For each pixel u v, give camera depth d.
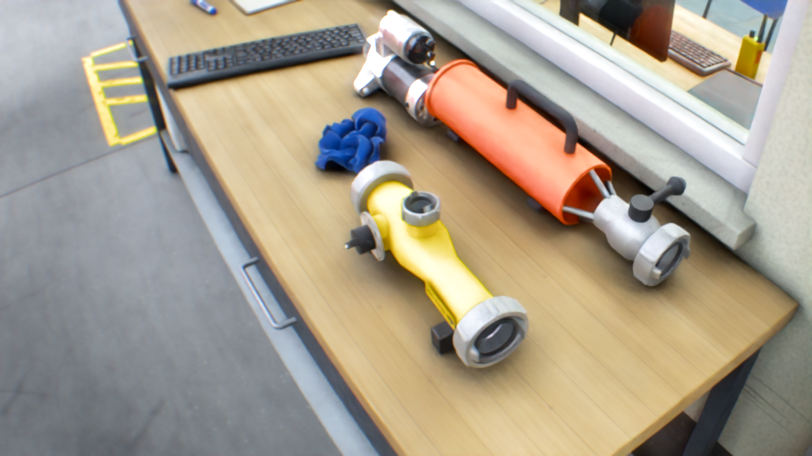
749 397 1.195
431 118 1.215
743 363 1.064
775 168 0.960
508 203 1.091
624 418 0.813
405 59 1.175
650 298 0.974
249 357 1.770
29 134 2.346
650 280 0.956
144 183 2.236
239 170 1.060
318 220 0.999
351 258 0.950
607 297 0.964
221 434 1.572
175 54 1.320
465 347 0.770
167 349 1.731
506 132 1.055
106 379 1.611
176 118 1.350
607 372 0.864
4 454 1.357
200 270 1.976
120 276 1.894
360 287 0.911
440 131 1.218
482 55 1.336
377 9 1.577
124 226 2.058
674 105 1.153
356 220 1.011
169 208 2.161
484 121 1.077
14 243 1.899
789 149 0.929
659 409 0.830
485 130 1.075
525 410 0.803
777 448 1.190
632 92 1.183
